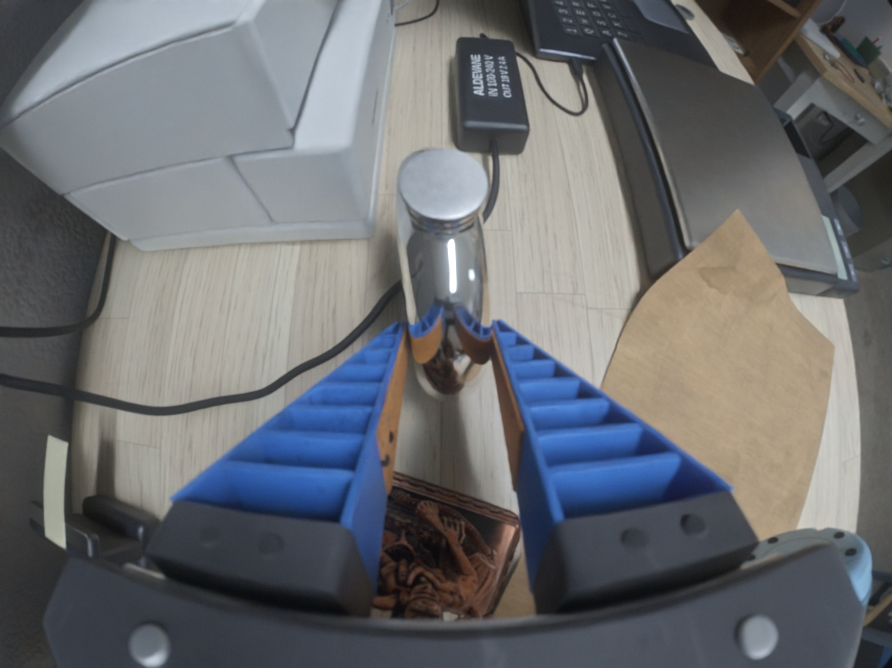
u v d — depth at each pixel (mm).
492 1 286
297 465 79
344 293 207
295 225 193
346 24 154
